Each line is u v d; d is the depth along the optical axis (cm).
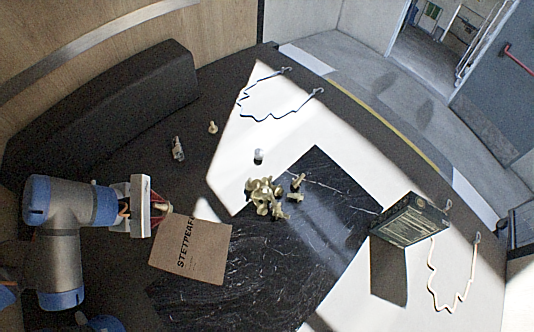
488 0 419.7
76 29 38.8
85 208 19.6
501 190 126.0
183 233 46.7
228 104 74.9
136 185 25.3
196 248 45.0
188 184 55.1
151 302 36.4
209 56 89.0
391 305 39.2
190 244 45.4
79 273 16.5
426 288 40.8
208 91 78.8
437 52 333.0
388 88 190.8
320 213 53.2
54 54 36.9
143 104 57.6
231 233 48.5
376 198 56.9
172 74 59.5
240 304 39.2
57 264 13.8
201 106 73.5
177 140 59.7
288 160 62.4
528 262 33.3
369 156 66.0
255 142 65.4
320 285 42.6
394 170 63.5
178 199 52.2
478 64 138.8
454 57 356.1
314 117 74.3
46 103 42.0
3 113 30.7
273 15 178.0
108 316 30.8
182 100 69.6
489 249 45.8
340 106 79.8
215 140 64.7
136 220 24.1
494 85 130.5
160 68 55.1
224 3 74.8
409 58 260.6
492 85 132.6
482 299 36.3
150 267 41.1
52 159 39.0
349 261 46.0
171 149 61.4
